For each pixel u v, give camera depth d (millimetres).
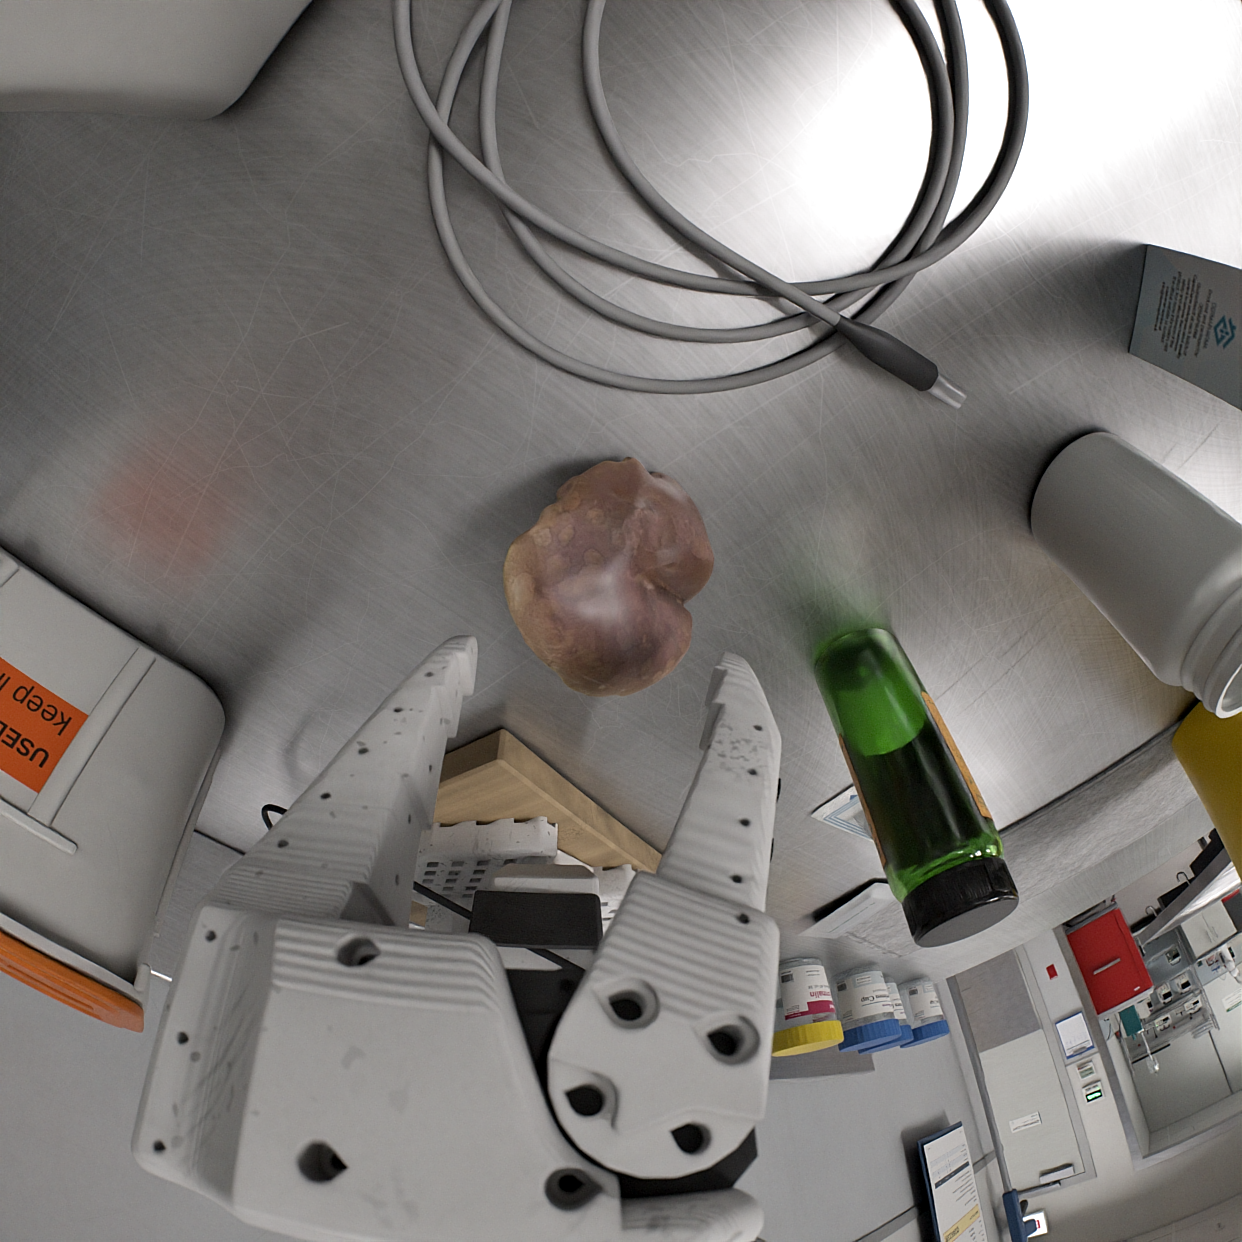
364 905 65
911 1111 638
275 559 156
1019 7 63
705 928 54
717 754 88
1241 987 3482
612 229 107
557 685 194
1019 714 223
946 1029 489
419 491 146
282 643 177
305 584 162
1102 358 121
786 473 147
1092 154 85
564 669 128
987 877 113
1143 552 108
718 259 112
